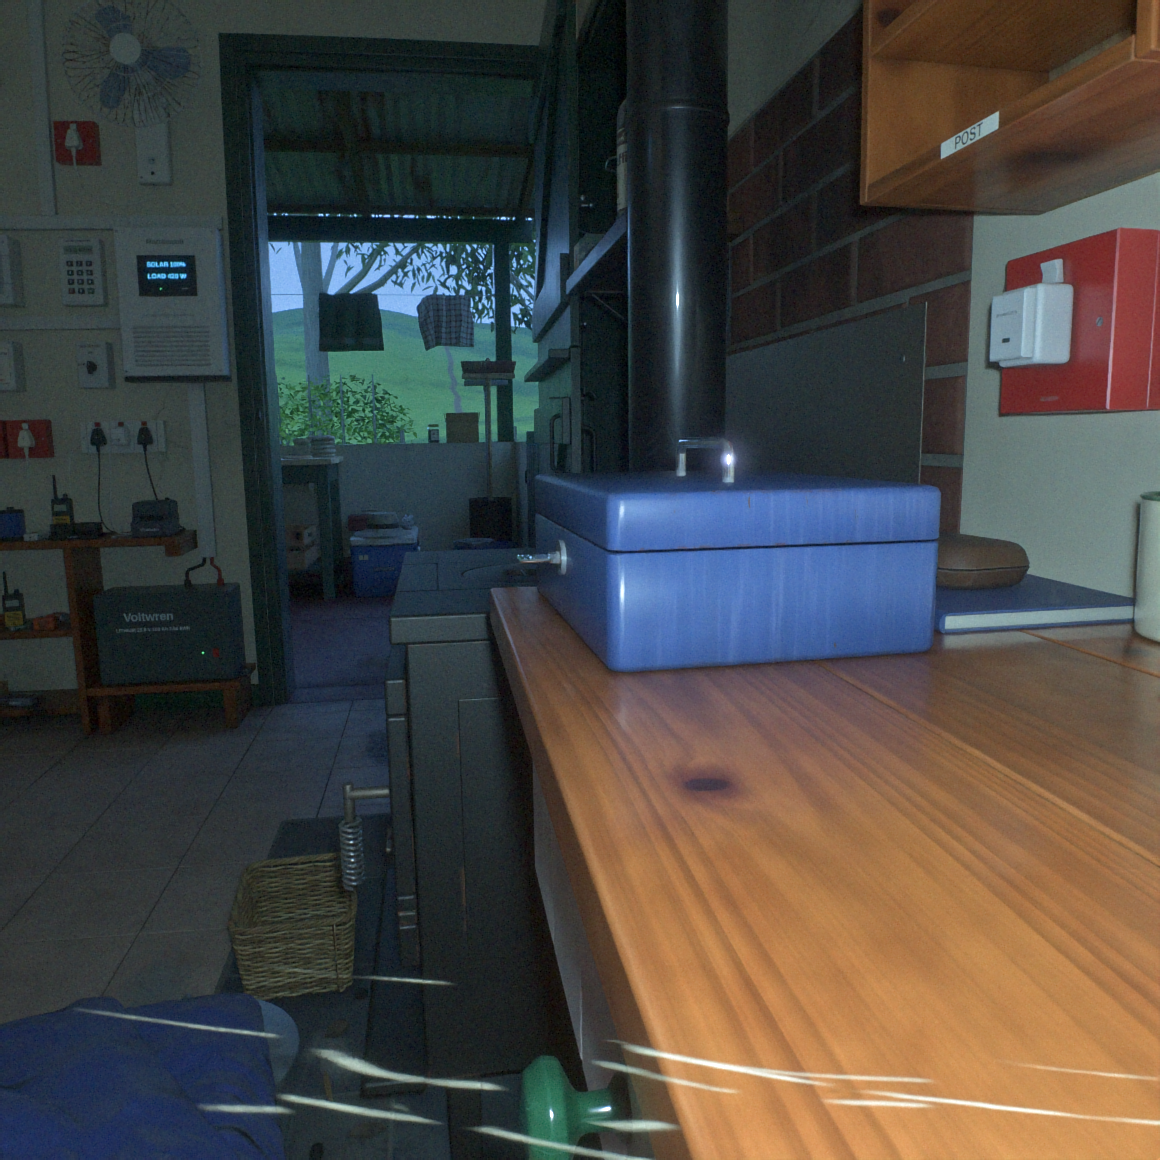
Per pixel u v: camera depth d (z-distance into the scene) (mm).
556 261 2052
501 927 934
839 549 442
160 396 2732
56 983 1408
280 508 2971
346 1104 1143
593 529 451
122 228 2542
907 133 650
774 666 442
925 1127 144
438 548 5532
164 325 2603
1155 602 473
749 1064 161
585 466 2918
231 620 2673
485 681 893
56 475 2719
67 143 2511
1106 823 257
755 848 247
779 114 1204
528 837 923
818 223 1099
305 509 5365
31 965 1457
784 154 1194
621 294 1893
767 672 431
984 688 398
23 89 2532
